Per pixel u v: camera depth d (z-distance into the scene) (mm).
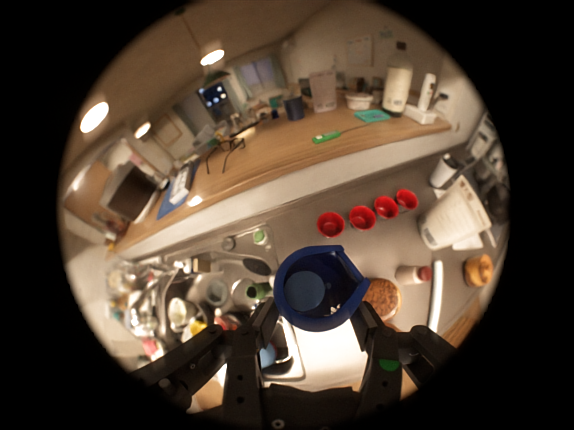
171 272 495
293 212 479
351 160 345
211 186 339
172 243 523
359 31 559
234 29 833
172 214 340
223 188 313
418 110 228
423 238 270
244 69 2789
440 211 206
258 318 62
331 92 358
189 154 4468
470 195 113
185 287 568
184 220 397
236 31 918
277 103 3960
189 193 367
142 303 276
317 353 214
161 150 3972
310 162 294
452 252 204
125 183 298
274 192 395
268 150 348
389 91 237
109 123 810
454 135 268
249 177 302
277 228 462
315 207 464
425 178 368
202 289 586
